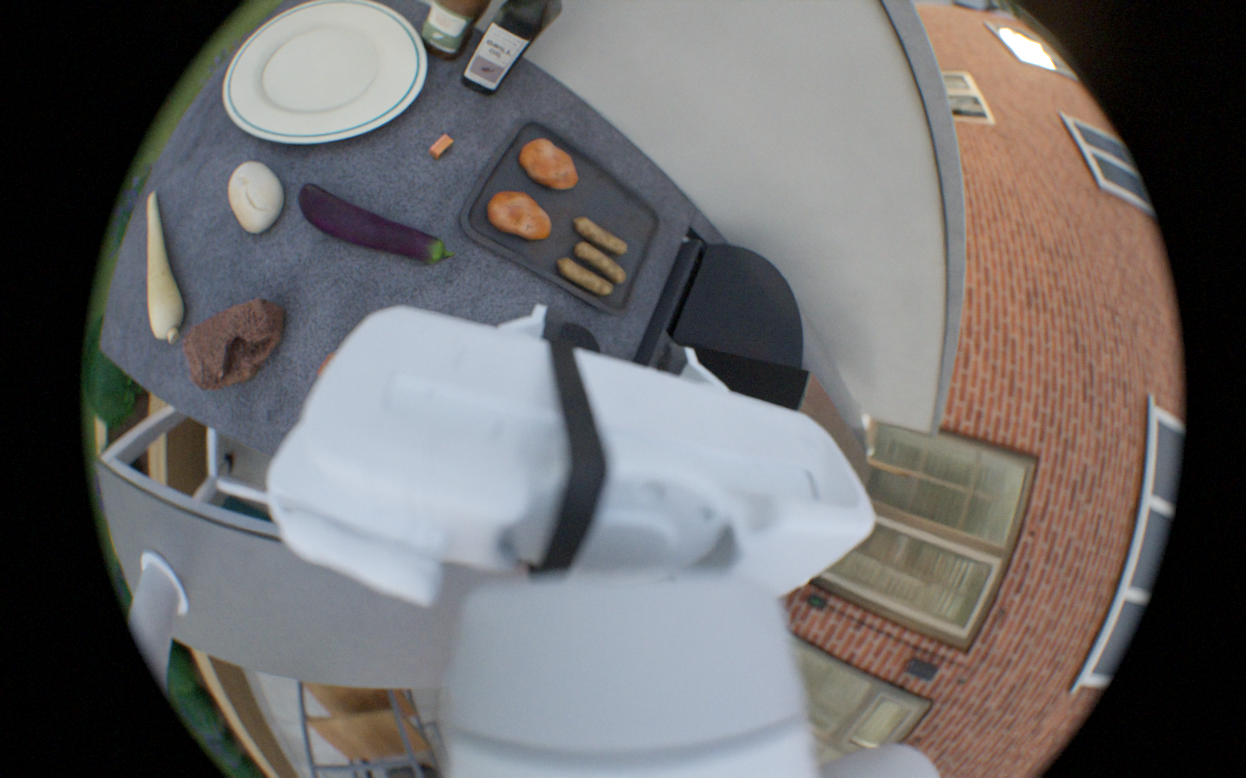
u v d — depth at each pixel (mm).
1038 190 983
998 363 1354
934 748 693
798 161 397
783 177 445
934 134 208
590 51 316
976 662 853
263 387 246
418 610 436
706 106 368
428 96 282
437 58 262
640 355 605
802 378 390
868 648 1435
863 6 117
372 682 372
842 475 117
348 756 541
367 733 641
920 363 744
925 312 548
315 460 57
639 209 536
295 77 134
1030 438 1084
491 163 358
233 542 217
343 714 729
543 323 151
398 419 73
